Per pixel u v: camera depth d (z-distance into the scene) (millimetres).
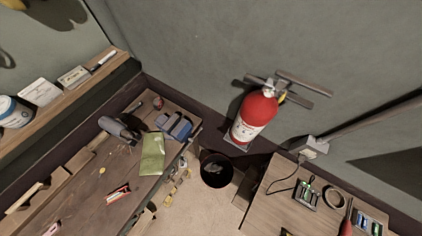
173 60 584
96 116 740
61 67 511
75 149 733
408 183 416
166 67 659
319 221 587
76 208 625
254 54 365
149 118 821
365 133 367
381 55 239
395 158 376
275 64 355
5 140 425
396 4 193
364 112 327
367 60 254
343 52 264
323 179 658
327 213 599
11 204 609
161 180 780
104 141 759
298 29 274
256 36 327
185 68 582
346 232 551
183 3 363
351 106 333
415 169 369
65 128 645
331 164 547
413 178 393
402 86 255
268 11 278
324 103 365
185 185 1475
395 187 457
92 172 691
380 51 236
